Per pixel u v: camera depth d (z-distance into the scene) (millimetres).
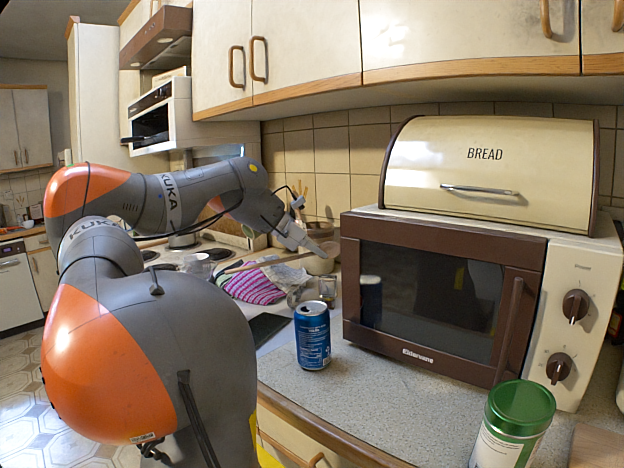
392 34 563
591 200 410
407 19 535
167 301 294
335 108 1015
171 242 1496
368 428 468
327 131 1115
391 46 572
